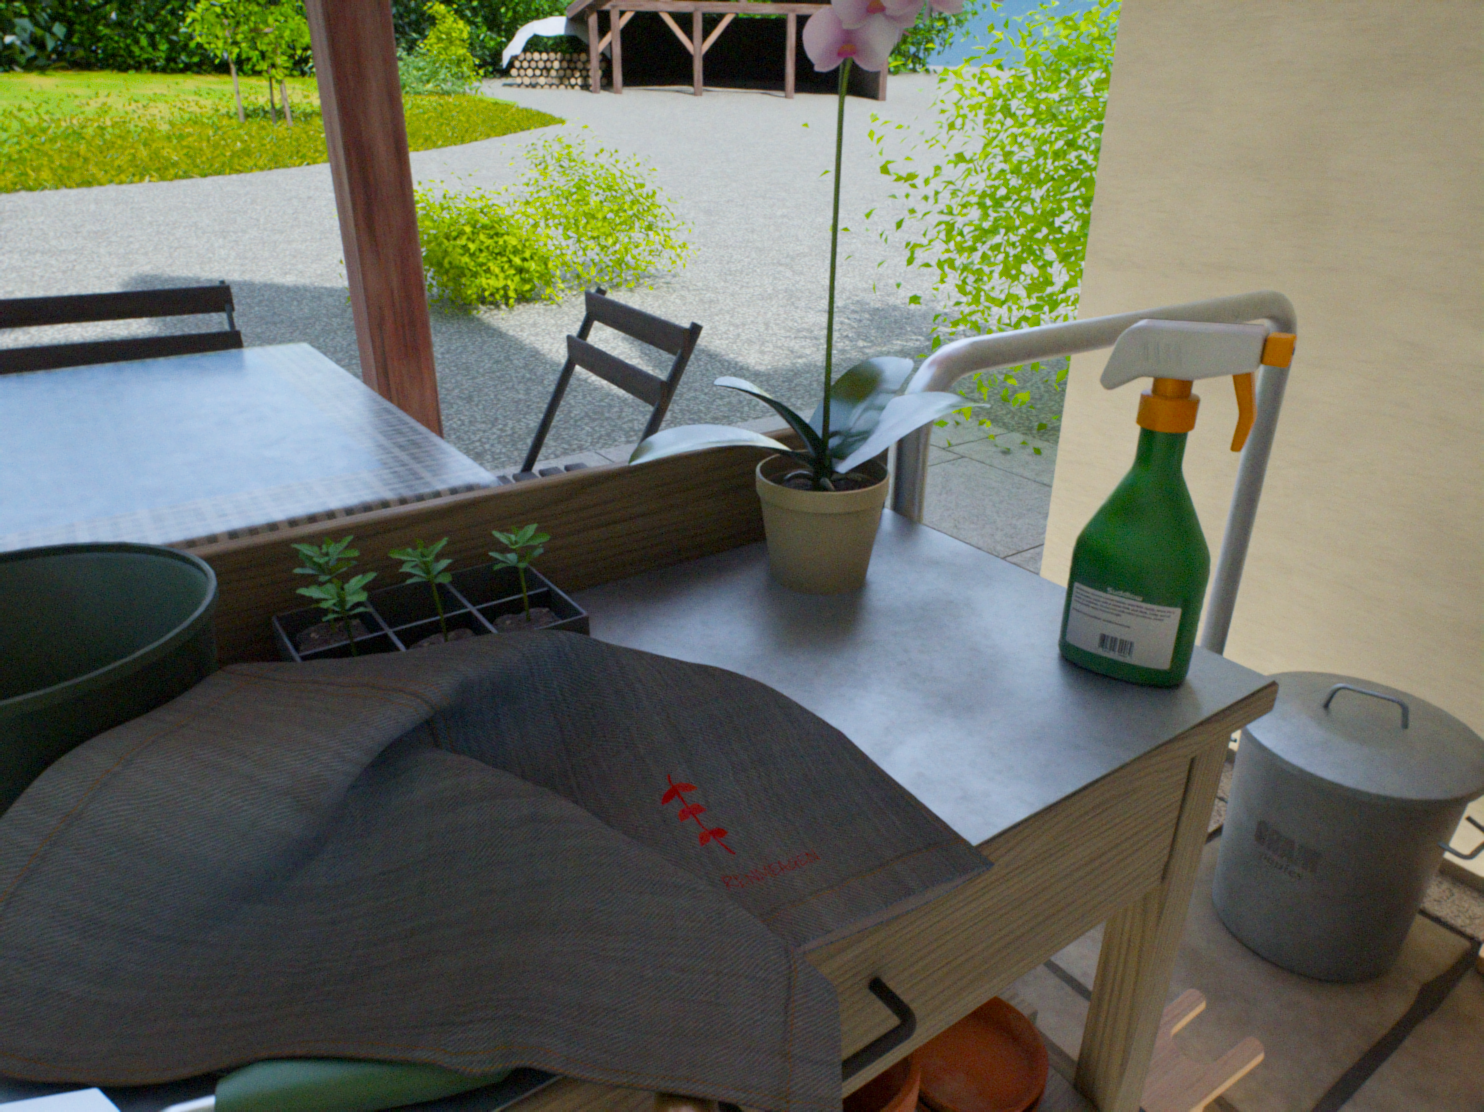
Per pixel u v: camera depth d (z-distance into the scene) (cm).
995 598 74.3
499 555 60.8
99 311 196.5
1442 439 151.1
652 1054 35.9
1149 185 179.9
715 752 51.7
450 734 52.8
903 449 88.6
